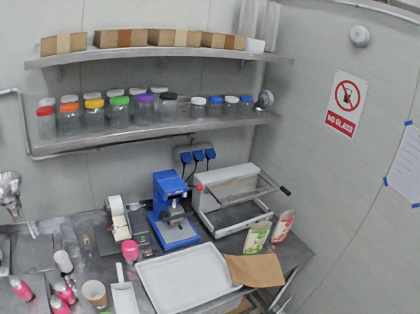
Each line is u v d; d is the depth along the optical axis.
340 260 1.151
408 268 0.747
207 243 1.233
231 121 1.180
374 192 0.953
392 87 0.788
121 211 1.154
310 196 1.331
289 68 1.312
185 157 1.388
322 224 1.265
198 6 1.081
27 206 1.126
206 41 0.973
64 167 1.158
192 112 1.217
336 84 1.058
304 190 1.368
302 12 1.115
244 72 1.415
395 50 0.720
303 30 1.150
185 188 1.199
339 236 1.158
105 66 1.030
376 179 0.938
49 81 0.922
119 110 1.155
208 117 1.181
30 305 0.662
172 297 0.965
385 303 0.836
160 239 1.220
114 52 0.774
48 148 0.810
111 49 0.763
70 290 0.810
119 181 1.370
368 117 0.937
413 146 0.740
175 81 1.244
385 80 0.812
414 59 0.647
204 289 1.023
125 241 1.055
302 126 1.315
